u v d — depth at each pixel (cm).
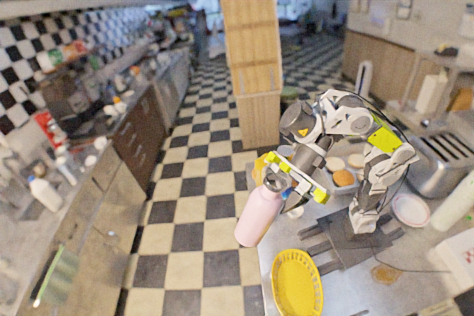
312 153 37.3
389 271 53.0
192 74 505.7
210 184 216.4
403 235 60.7
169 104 299.5
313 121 35.3
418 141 70.8
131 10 316.8
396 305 45.0
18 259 74.7
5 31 103.2
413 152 34.0
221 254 154.5
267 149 248.4
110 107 176.1
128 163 181.2
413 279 49.0
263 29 172.1
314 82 393.8
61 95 131.2
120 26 279.1
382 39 254.4
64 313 78.2
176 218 187.4
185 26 584.6
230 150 256.9
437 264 49.8
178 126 324.2
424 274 49.0
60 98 132.8
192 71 513.6
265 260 64.5
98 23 222.5
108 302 112.6
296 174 39.4
